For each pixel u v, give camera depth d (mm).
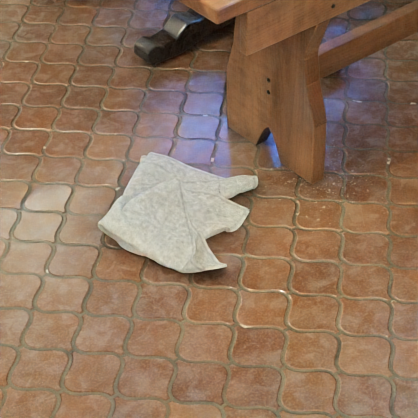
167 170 1998
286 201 1944
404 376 1620
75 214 1932
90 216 1925
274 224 1896
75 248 1860
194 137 2101
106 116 2164
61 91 2237
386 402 1582
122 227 1826
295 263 1818
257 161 2039
